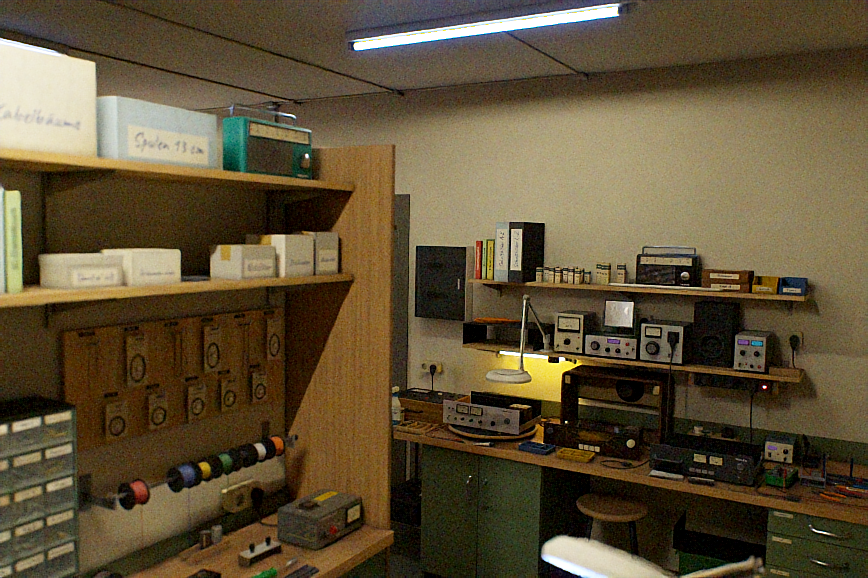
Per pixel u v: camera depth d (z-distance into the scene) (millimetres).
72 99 1553
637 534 4064
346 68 4020
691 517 3913
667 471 3333
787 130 3575
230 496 2308
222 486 2328
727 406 3789
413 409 4312
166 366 2090
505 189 4335
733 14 2923
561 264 4190
